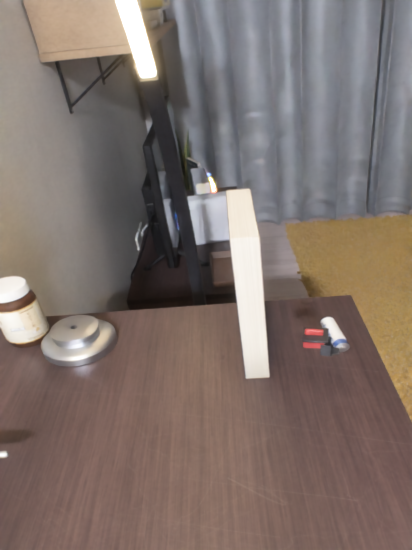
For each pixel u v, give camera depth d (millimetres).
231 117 2349
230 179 2565
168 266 1462
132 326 565
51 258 1009
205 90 2210
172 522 350
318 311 556
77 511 364
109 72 1621
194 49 2156
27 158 942
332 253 2299
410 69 2217
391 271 2102
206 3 2069
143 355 517
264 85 2244
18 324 522
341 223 2572
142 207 2120
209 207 1611
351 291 2008
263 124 2364
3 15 905
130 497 370
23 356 535
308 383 457
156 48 2269
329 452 388
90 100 1454
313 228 2541
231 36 2081
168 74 2187
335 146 2383
